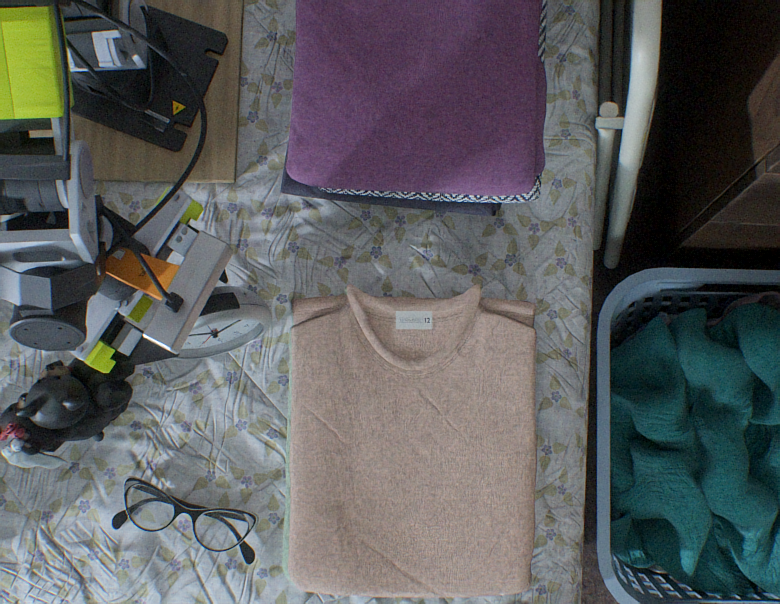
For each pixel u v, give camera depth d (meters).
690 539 1.409
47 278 0.839
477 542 1.065
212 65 1.152
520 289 1.137
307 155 1.073
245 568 1.097
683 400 1.423
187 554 1.099
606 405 1.427
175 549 1.100
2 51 0.798
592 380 1.682
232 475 1.110
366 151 1.072
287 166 1.076
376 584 1.061
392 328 1.103
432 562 1.066
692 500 1.400
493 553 1.061
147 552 1.099
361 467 1.079
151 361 1.019
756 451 1.449
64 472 1.111
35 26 0.791
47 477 1.110
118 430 1.117
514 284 1.137
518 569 1.057
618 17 1.652
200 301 0.874
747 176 1.189
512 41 1.094
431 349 1.100
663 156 1.732
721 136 1.294
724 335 1.461
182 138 1.141
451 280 1.139
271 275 1.139
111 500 1.107
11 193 0.828
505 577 1.056
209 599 1.095
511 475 1.074
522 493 1.070
